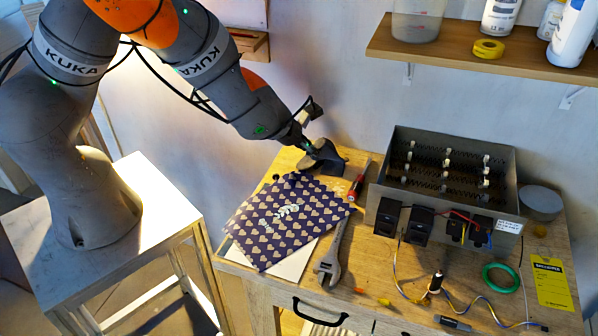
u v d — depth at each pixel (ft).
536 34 2.794
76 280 3.205
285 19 3.557
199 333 5.671
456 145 3.729
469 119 3.548
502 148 3.584
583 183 3.554
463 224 2.886
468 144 3.679
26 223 3.680
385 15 3.134
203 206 5.936
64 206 3.214
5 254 6.791
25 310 6.017
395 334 3.124
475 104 3.439
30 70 2.762
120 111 5.199
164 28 2.176
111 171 3.386
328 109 4.016
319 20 3.451
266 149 4.695
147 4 2.018
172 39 2.271
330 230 3.383
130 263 3.363
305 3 3.399
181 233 3.620
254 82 2.945
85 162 3.092
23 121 2.617
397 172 3.904
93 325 5.100
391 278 3.018
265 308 3.767
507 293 2.898
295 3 3.430
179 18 2.211
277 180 3.793
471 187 3.720
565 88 3.100
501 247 3.060
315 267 3.045
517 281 2.930
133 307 5.504
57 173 2.939
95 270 3.272
